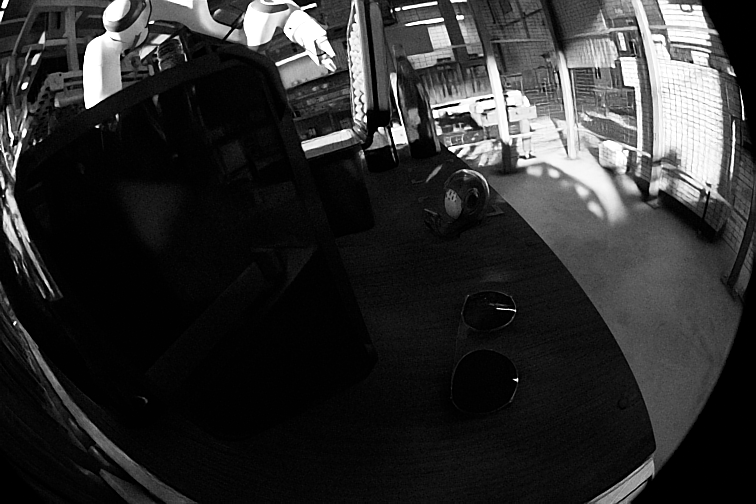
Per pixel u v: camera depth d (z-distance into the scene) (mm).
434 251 291
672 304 311
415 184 502
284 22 601
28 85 701
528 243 239
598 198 1101
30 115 701
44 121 1076
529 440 77
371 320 225
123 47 442
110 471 76
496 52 8229
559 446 61
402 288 252
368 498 79
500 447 83
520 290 190
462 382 130
